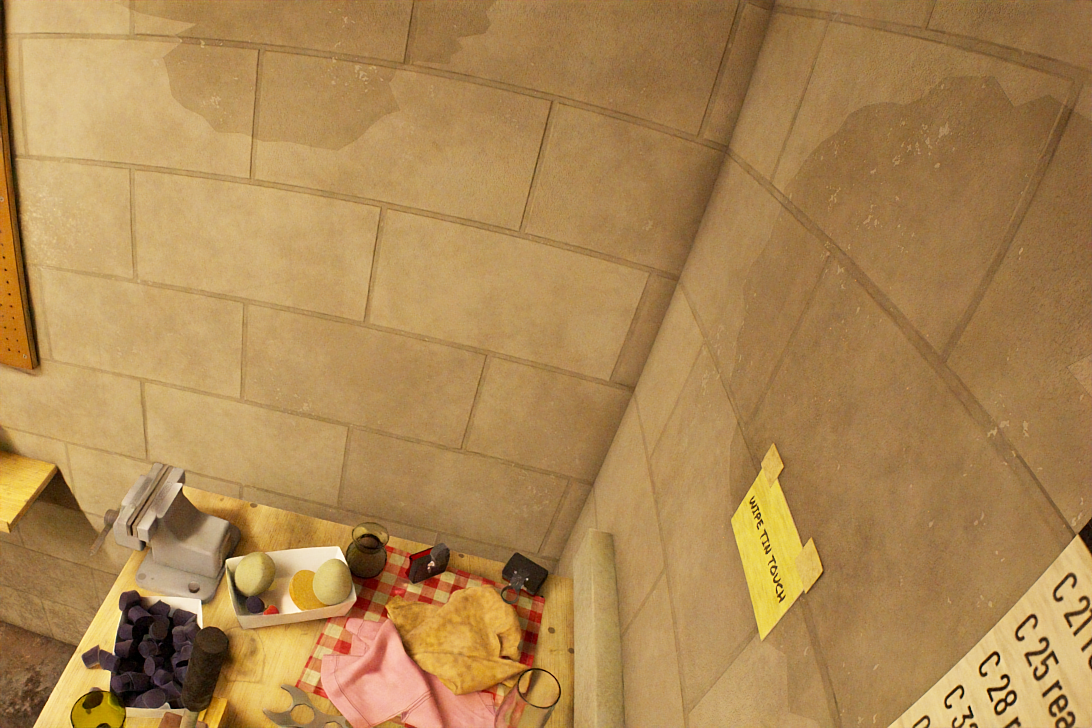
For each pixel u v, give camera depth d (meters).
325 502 1.360
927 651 0.320
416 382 1.143
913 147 0.388
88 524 1.557
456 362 1.103
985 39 0.295
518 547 1.337
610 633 0.875
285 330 1.126
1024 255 0.276
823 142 0.532
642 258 0.925
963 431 0.322
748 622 0.550
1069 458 0.237
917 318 0.380
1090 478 0.221
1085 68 0.213
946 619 0.310
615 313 0.990
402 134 0.882
